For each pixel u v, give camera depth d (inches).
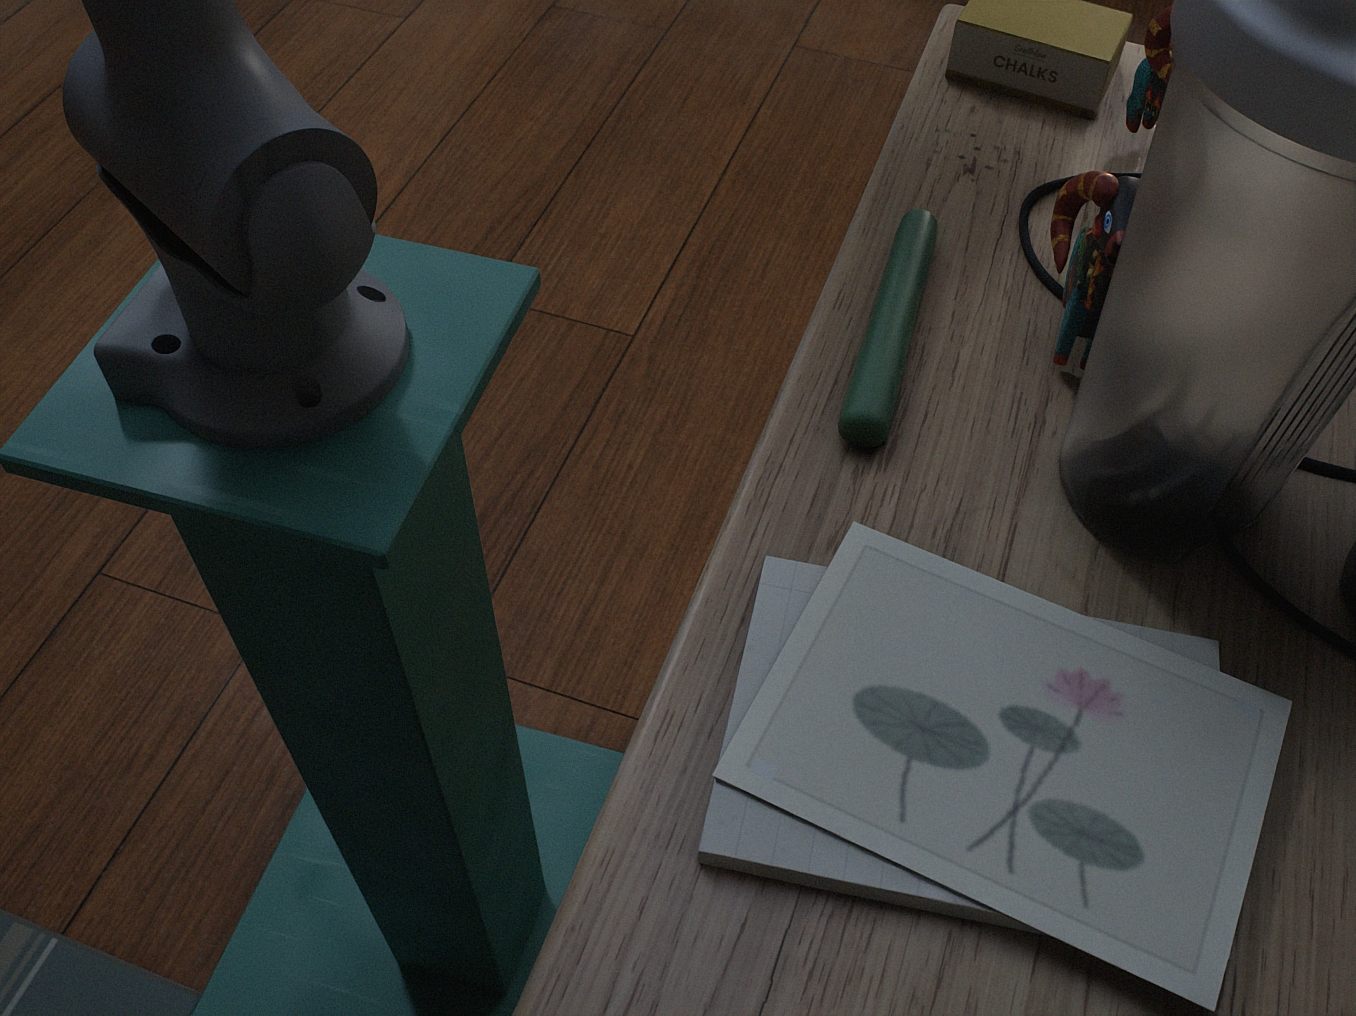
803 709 14.71
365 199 17.43
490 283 22.04
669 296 62.92
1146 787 14.24
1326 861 14.13
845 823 13.83
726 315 62.19
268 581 22.98
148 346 19.41
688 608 16.11
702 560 52.92
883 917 13.61
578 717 48.17
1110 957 12.97
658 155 70.06
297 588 22.87
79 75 17.22
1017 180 21.74
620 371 59.59
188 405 19.41
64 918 42.66
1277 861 14.12
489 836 33.89
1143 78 21.54
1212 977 12.85
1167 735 14.66
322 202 16.49
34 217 65.41
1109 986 13.20
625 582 52.10
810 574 15.97
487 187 67.87
